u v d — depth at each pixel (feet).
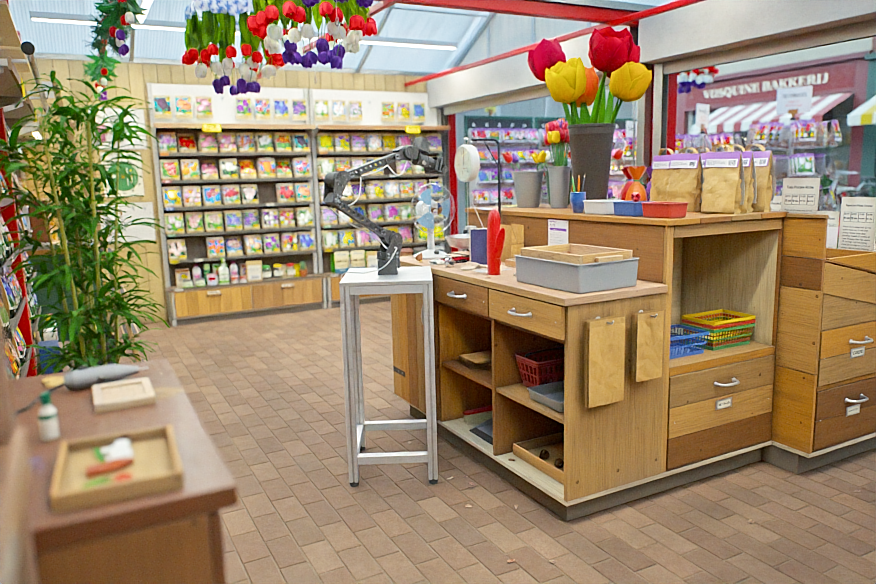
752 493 9.451
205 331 20.511
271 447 11.510
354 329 10.929
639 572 7.667
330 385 14.860
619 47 10.240
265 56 14.274
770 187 9.675
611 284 8.489
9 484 2.081
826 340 9.549
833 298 9.518
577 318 8.191
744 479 9.884
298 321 21.603
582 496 8.626
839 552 7.964
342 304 9.502
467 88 22.659
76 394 4.837
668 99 16.413
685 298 11.401
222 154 21.664
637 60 11.475
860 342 9.729
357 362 11.044
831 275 9.404
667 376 9.053
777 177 23.387
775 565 7.741
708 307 11.000
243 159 22.440
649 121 16.704
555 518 8.931
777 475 9.985
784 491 9.490
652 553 8.041
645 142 16.737
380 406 13.420
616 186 22.838
